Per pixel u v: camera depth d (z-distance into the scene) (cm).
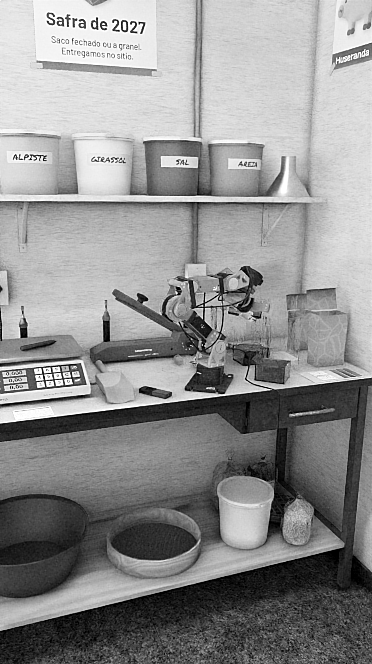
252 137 226.9
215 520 228.9
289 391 187.2
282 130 230.8
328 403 197.2
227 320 241.3
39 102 196.6
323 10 221.9
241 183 206.1
